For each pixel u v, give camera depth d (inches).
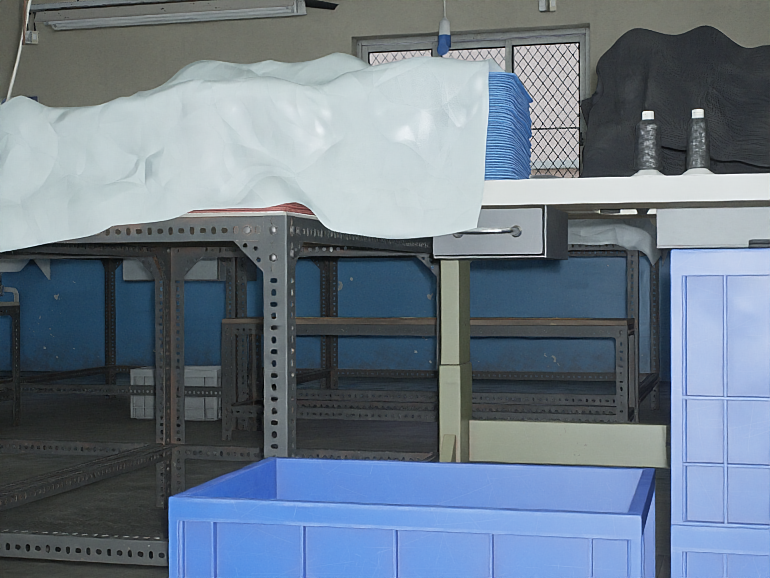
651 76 86.51
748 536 57.24
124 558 85.29
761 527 57.09
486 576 62.80
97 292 344.41
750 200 79.21
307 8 328.24
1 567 107.77
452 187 82.95
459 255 92.42
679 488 58.04
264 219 82.43
